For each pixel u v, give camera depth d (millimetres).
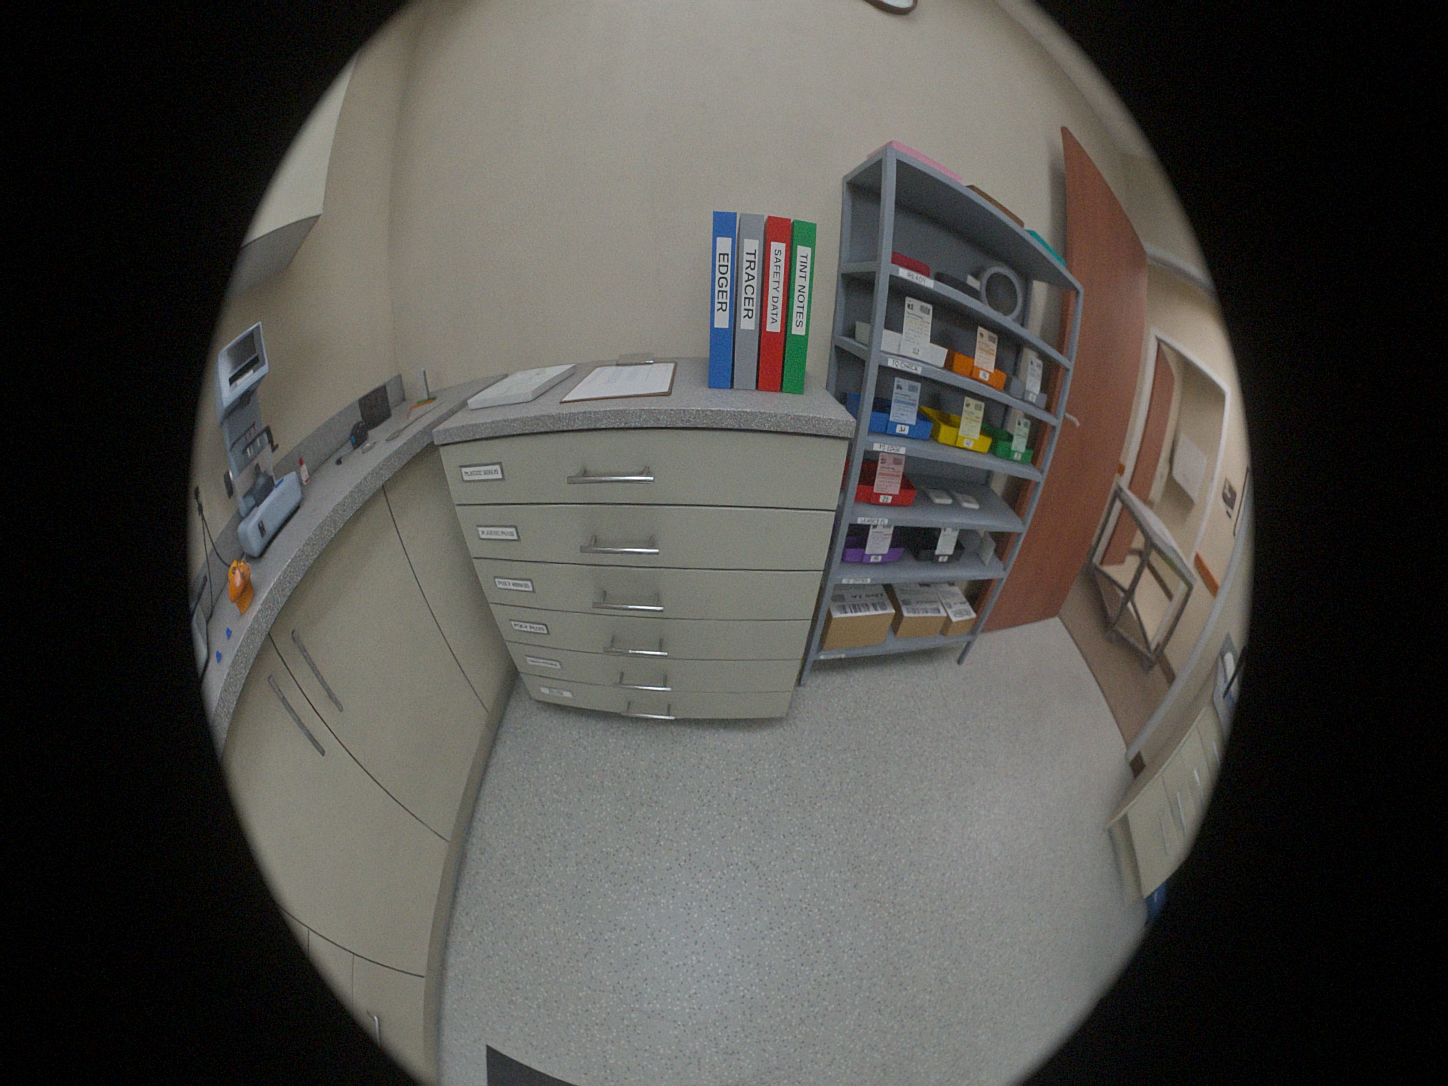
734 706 965
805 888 691
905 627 1145
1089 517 1020
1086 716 854
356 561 383
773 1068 289
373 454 460
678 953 554
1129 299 431
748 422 555
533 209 665
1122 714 741
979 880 573
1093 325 581
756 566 708
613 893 658
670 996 458
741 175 671
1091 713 852
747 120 584
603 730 1040
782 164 651
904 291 780
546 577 717
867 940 546
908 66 400
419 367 837
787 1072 274
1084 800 571
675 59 467
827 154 624
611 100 524
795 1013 416
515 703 1057
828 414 559
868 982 448
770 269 532
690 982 494
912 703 1126
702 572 714
